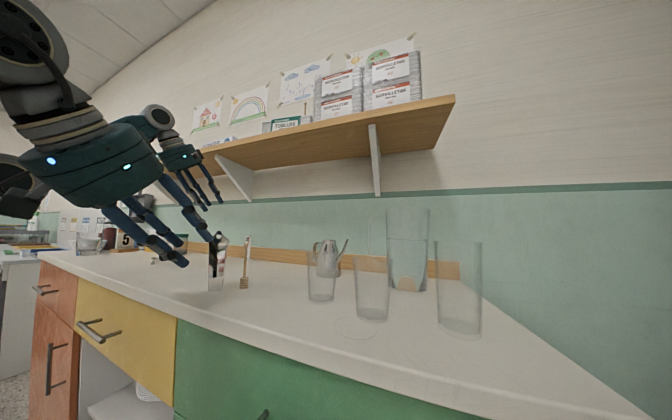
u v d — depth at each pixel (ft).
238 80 3.484
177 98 4.279
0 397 2.661
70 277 1.832
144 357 1.162
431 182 2.057
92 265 1.796
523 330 0.824
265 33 3.361
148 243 0.739
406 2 2.391
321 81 1.848
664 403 1.249
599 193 1.535
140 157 0.619
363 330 0.817
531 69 1.810
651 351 1.312
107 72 6.152
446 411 0.554
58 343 1.835
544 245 1.645
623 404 0.427
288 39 3.116
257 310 0.983
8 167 0.844
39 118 0.430
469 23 2.073
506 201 1.787
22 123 0.423
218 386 0.898
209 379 0.925
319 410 0.699
